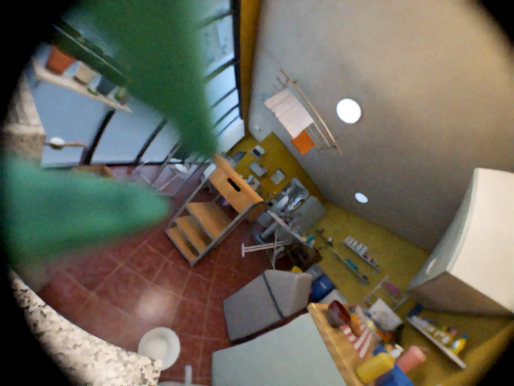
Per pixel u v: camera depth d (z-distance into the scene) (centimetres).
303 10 33.1
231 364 24.7
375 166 121.6
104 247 30.4
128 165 84.1
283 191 639.8
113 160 63.1
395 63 32.5
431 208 74.8
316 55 65.8
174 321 36.3
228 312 64.4
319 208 363.2
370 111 76.9
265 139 302.4
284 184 355.3
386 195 136.7
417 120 47.4
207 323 49.8
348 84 71.7
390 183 116.2
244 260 153.7
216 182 85.8
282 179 347.5
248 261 158.8
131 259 42.8
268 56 95.5
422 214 90.8
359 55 44.7
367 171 141.1
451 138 31.3
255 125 353.3
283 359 21.6
